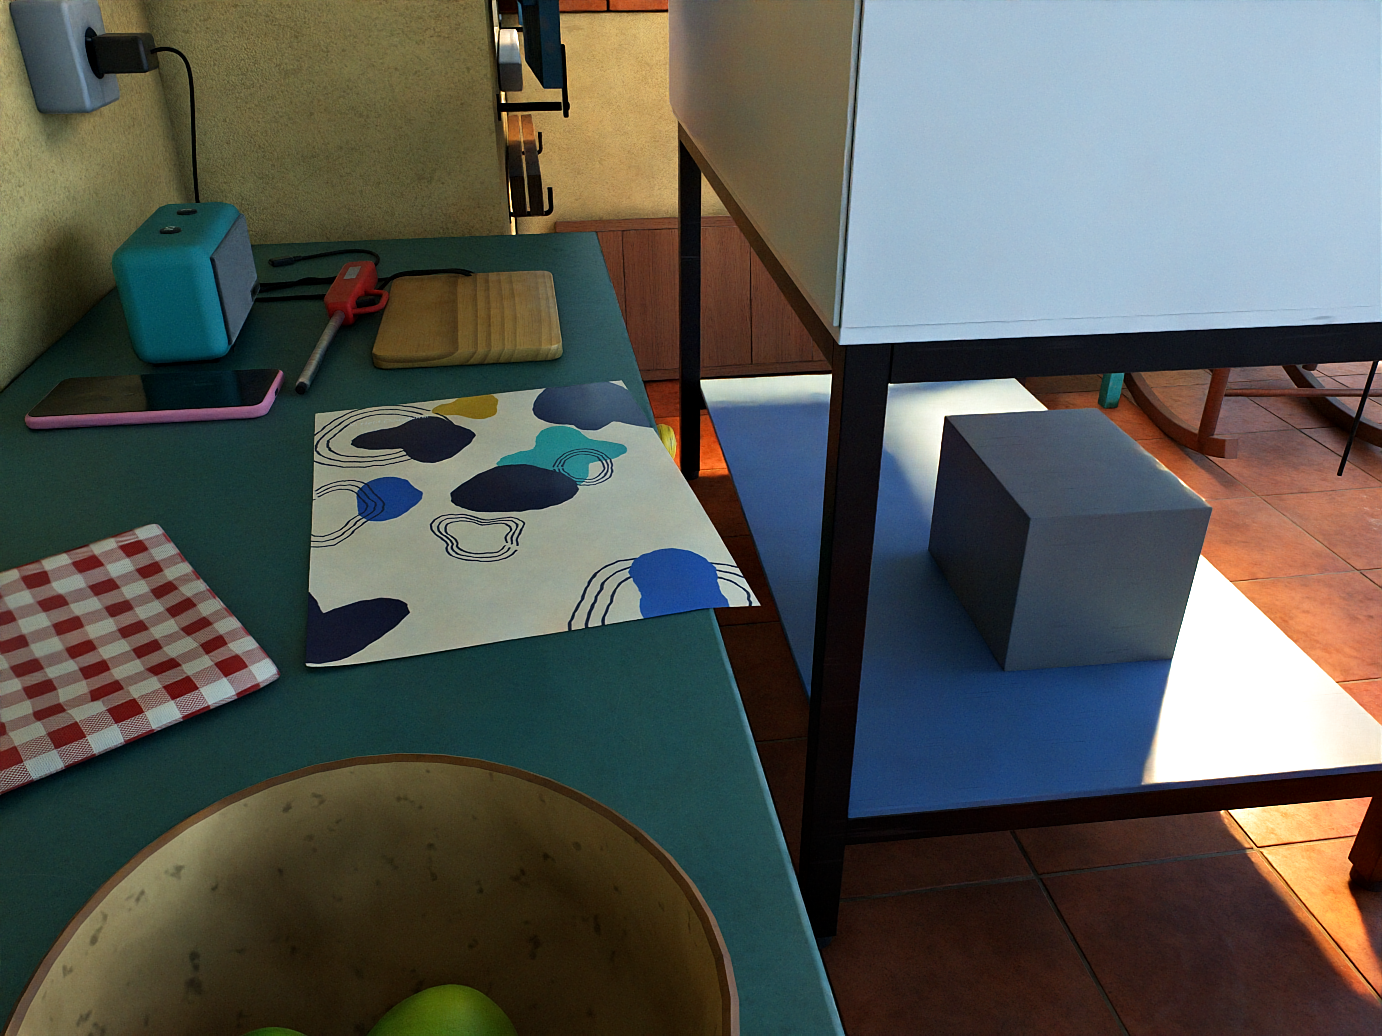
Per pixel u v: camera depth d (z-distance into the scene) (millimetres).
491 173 1251
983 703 1442
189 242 760
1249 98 903
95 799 400
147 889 288
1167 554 1438
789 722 1769
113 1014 276
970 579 1609
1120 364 1027
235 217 863
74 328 872
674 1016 285
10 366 777
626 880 300
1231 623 1607
